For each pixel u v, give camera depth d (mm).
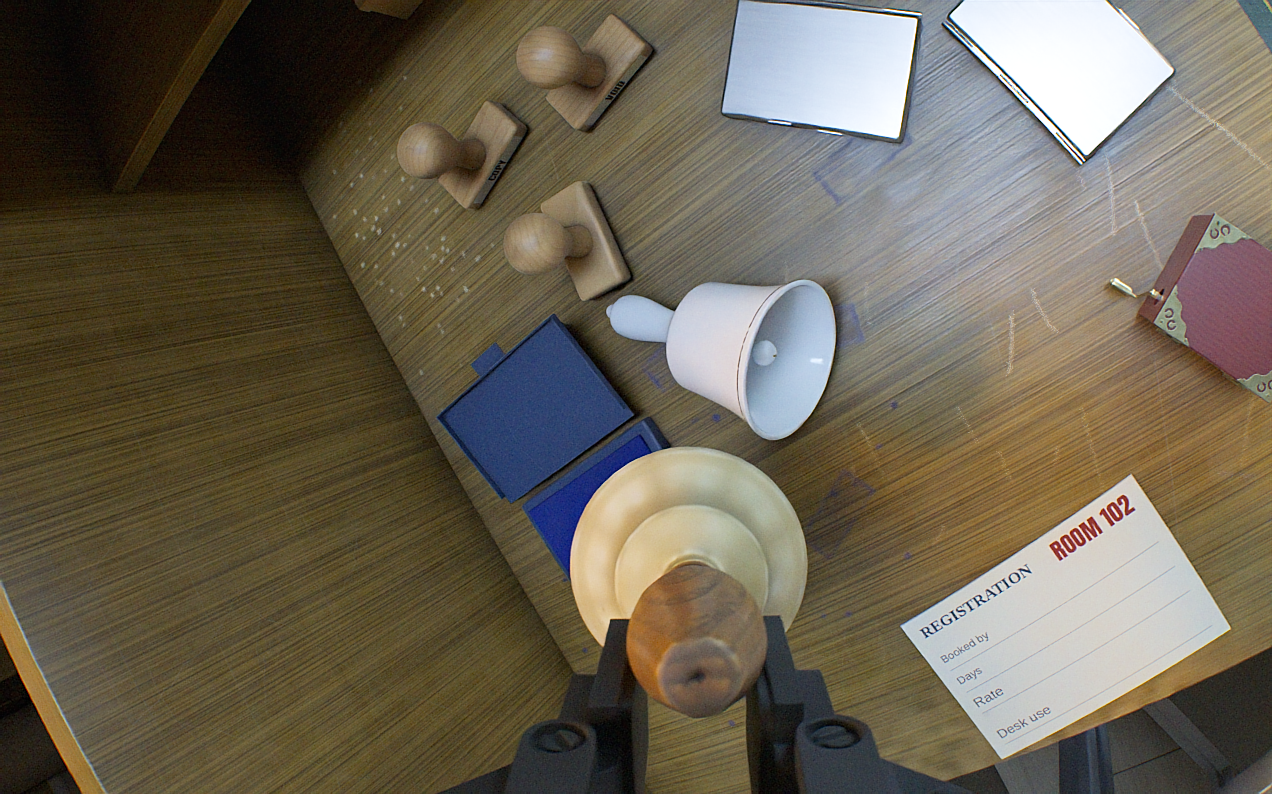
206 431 386
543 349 440
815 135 377
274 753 325
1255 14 269
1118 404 334
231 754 308
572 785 102
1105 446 340
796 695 121
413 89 481
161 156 443
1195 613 328
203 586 342
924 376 376
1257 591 313
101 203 391
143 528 331
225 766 303
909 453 386
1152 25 294
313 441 441
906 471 388
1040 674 371
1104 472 342
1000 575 373
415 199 496
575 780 103
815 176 381
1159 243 313
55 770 3192
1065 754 663
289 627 368
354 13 493
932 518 386
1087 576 352
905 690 408
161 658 306
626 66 397
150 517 336
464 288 491
